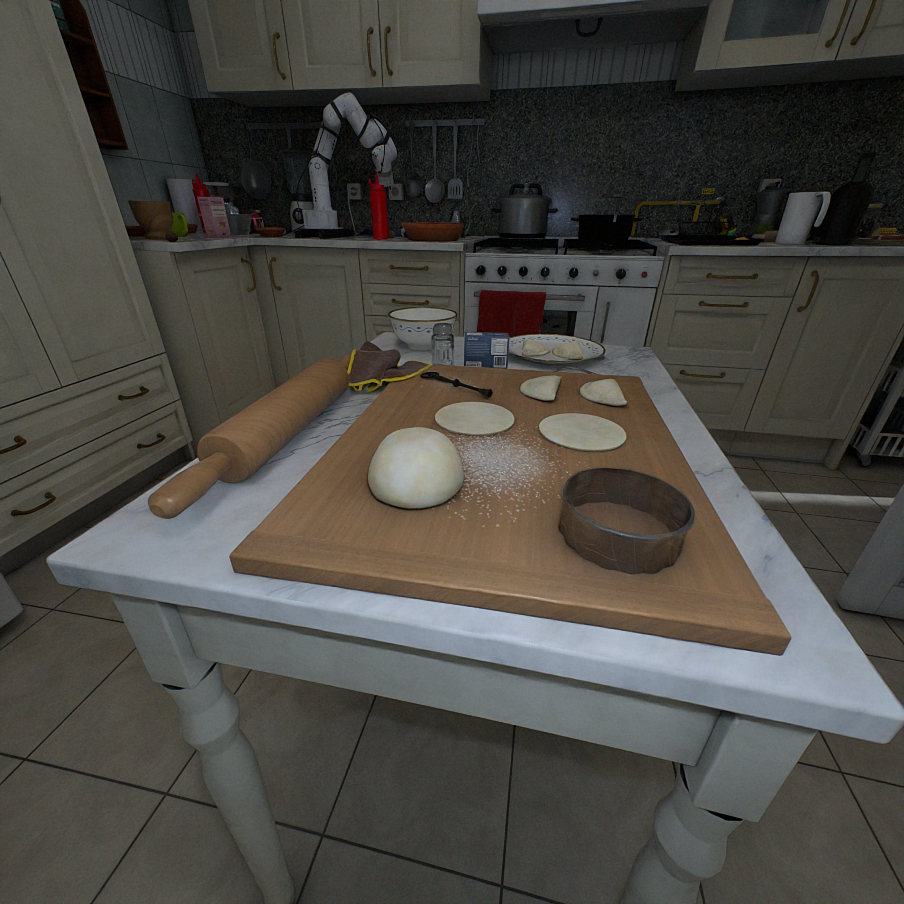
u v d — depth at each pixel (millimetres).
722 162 2048
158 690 1076
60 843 828
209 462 411
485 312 1912
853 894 778
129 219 2110
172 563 351
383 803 874
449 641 303
